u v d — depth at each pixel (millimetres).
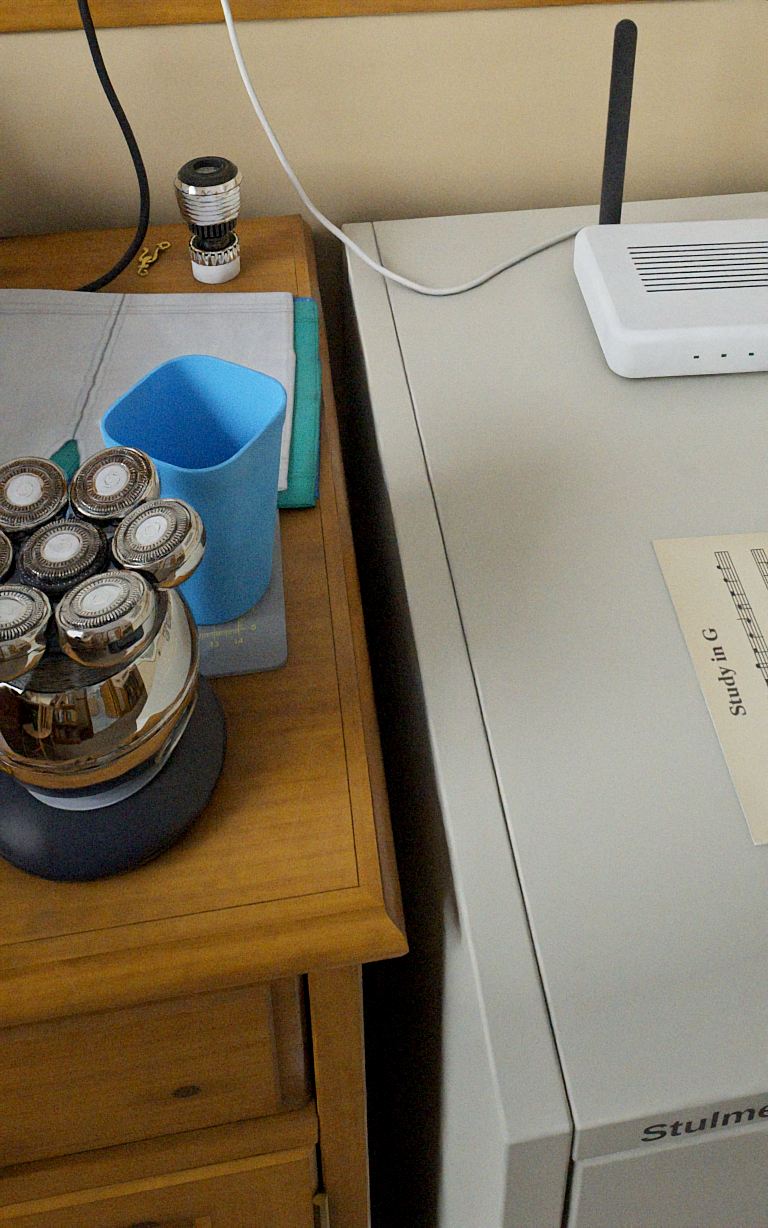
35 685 374
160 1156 470
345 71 791
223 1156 478
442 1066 512
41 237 781
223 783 438
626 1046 371
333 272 863
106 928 392
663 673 495
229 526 464
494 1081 363
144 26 753
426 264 776
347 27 777
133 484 404
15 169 783
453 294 745
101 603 360
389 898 407
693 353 658
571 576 541
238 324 685
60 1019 419
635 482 596
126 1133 454
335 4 760
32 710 372
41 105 765
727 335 656
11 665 348
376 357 686
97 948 386
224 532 464
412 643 520
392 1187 904
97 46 717
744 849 428
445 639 509
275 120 799
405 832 624
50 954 384
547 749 463
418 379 668
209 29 762
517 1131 351
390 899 407
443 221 826
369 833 422
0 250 766
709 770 456
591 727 472
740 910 409
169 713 394
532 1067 366
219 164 719
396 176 835
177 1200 484
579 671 495
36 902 399
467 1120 435
